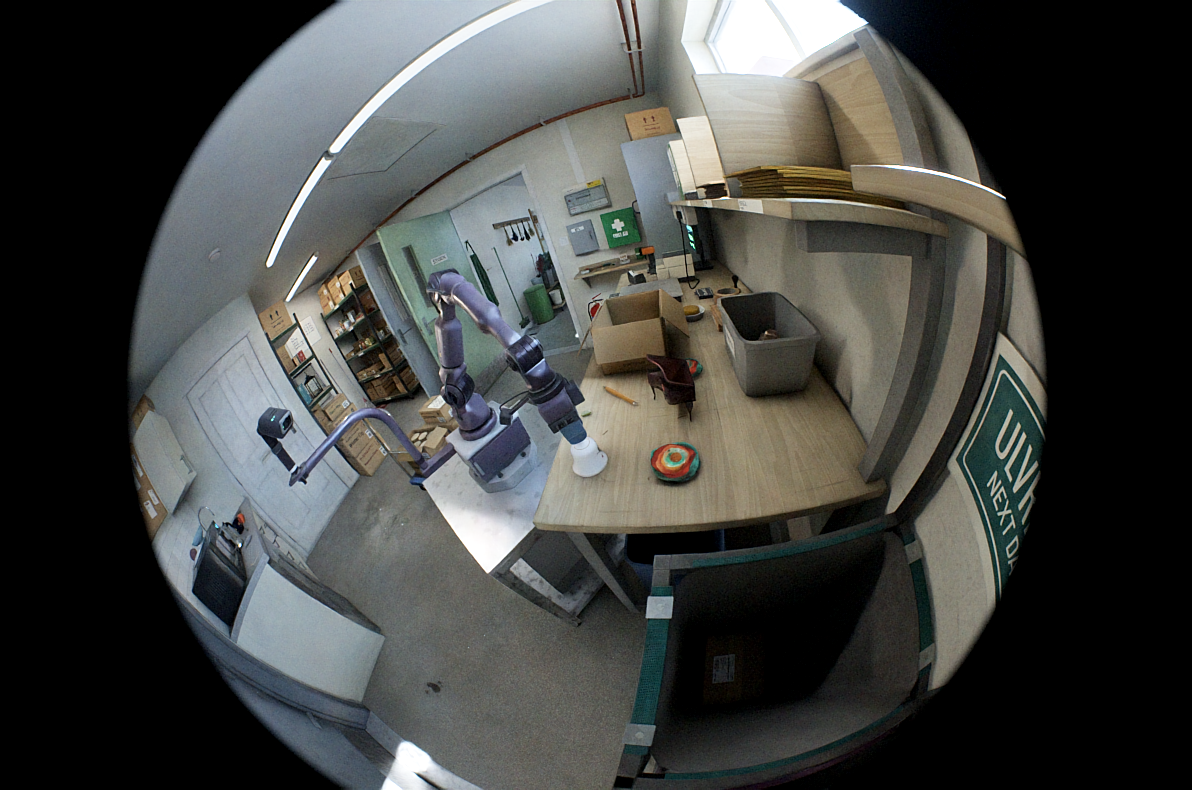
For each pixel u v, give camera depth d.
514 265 4.226
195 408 0.657
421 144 1.344
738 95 0.223
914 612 0.104
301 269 2.037
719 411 0.600
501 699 0.725
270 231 0.887
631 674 0.764
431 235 2.328
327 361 3.346
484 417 0.787
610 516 0.478
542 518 0.514
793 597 0.409
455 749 0.449
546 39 0.627
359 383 3.903
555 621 1.044
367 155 1.037
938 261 0.111
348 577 1.391
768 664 0.556
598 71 1.082
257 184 0.410
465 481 0.913
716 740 0.179
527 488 0.815
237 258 0.716
